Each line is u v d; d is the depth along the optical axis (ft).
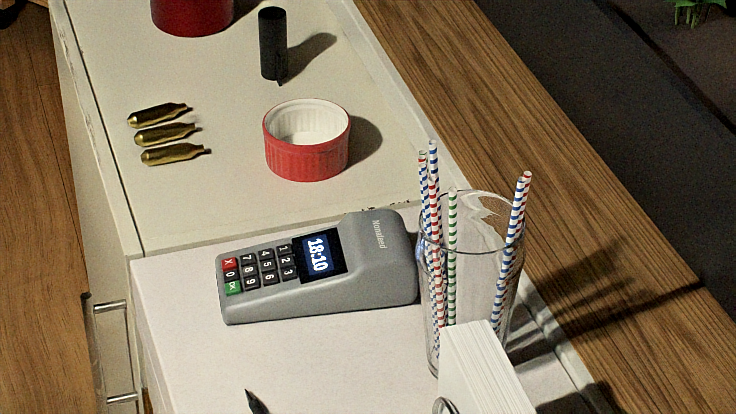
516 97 5.047
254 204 4.787
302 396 3.921
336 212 4.753
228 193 4.835
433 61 5.236
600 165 4.726
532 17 5.003
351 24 5.524
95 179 5.177
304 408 3.885
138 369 4.882
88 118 5.202
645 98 4.286
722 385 3.920
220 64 5.480
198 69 5.452
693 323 4.118
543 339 4.103
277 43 5.291
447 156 4.774
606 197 4.589
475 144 4.820
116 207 4.785
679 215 4.264
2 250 9.206
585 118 4.772
